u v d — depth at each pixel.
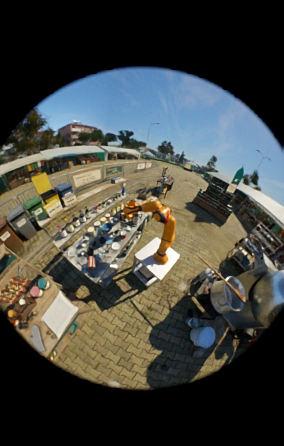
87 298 1.203
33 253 1.418
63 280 1.290
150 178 7.078
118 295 1.361
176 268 1.895
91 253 1.050
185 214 3.651
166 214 0.756
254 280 0.790
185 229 2.930
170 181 4.390
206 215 4.013
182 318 1.142
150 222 2.908
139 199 2.286
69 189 2.374
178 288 1.569
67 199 0.696
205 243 2.592
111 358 0.578
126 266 1.791
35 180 1.573
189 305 1.318
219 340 0.717
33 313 0.389
